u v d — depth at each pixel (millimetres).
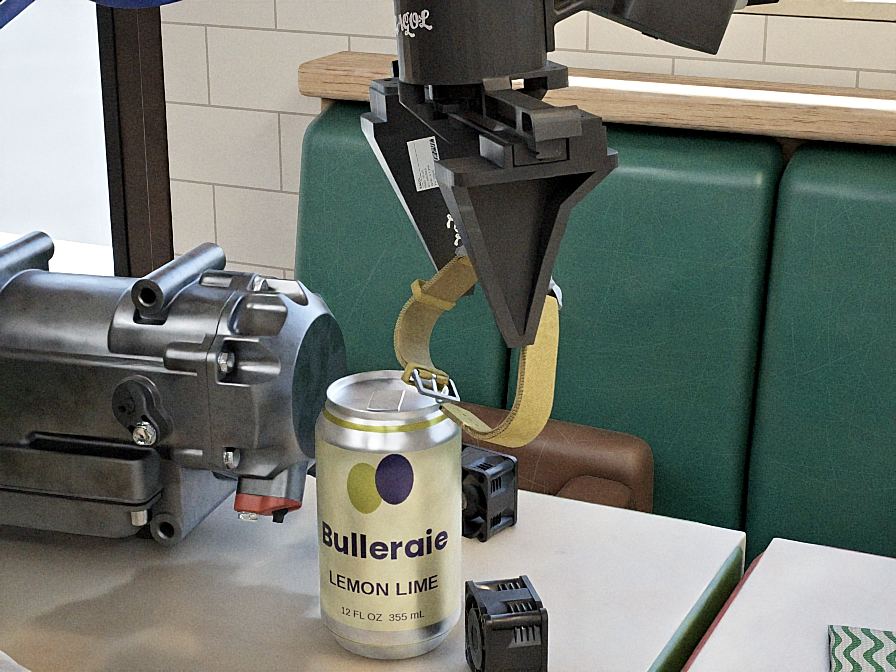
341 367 868
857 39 1324
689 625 804
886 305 1246
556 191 612
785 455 1290
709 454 1315
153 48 1602
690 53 1384
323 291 1443
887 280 1244
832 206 1255
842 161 1269
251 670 760
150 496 837
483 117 625
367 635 758
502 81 618
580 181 600
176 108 1616
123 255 1781
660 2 634
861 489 1269
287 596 829
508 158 577
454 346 1397
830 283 1262
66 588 837
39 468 844
